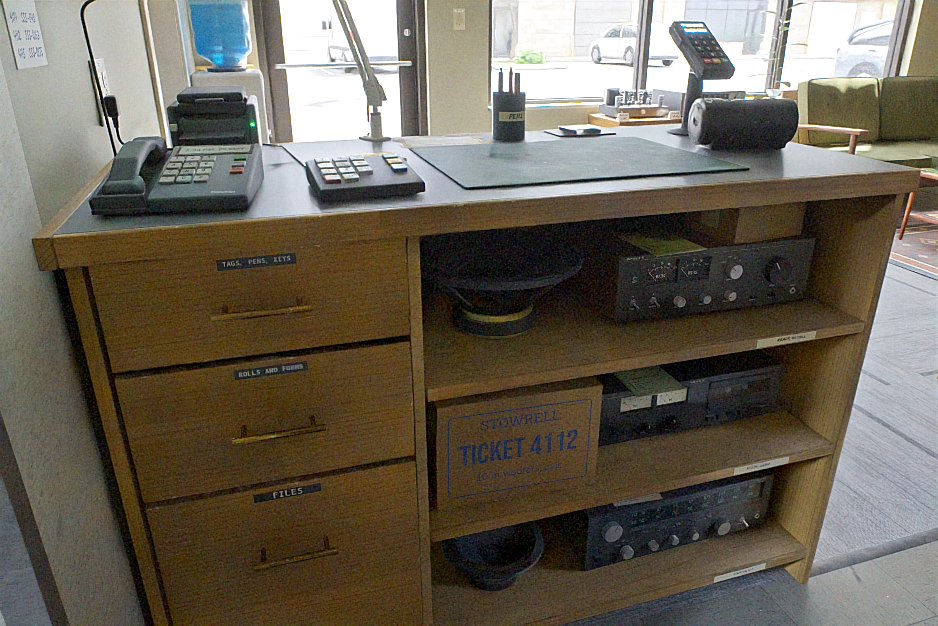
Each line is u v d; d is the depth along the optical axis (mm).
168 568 1014
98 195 851
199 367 920
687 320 1275
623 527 1398
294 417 983
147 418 917
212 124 1146
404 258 943
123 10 1572
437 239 1290
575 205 966
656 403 1355
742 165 1169
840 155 1263
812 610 1449
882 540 1646
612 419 1335
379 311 962
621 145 1347
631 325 1254
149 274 849
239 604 1077
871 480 1868
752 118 1279
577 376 1110
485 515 1180
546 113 4256
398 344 990
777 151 1304
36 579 661
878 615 1434
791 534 1526
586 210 974
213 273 872
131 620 992
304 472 1023
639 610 1455
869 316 1261
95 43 1233
